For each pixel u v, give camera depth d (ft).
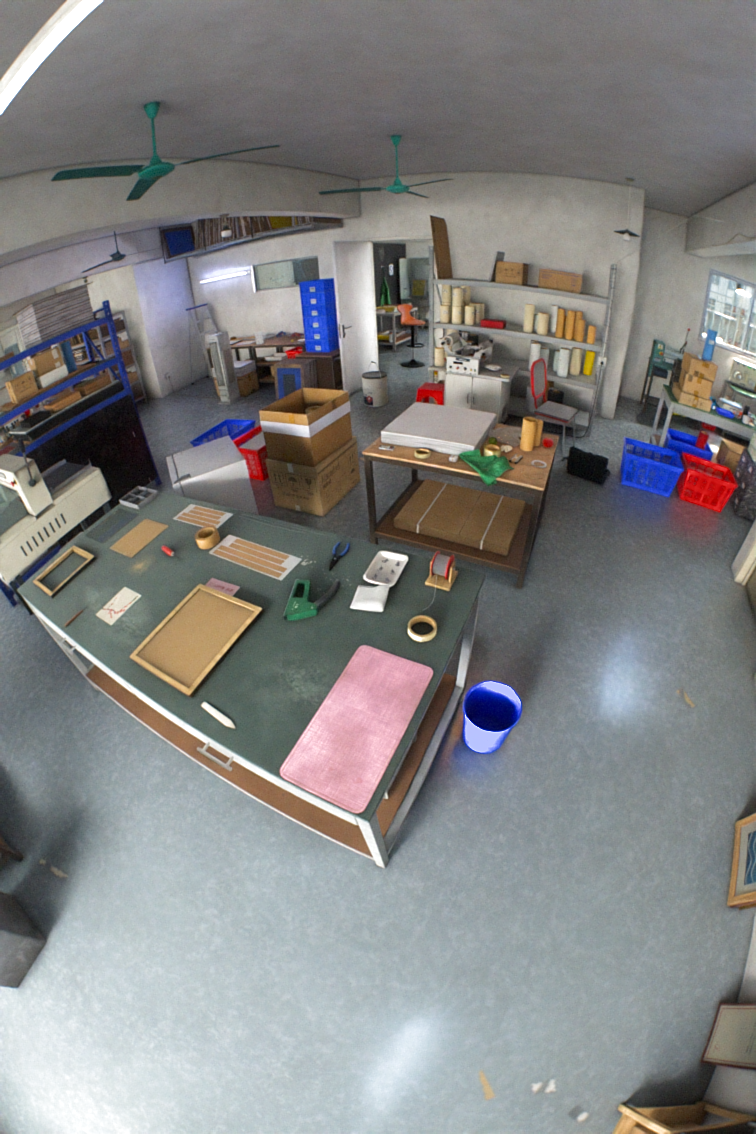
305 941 4.123
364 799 3.095
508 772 5.889
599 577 8.943
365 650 4.213
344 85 4.146
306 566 5.200
